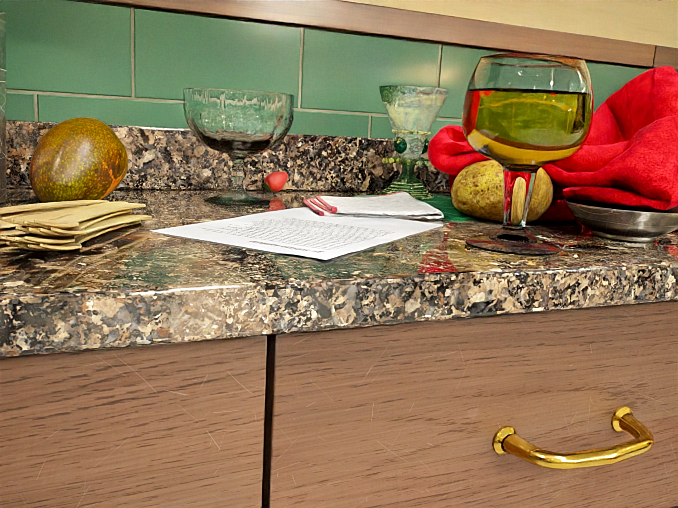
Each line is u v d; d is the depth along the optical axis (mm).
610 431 488
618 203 549
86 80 704
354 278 358
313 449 385
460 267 399
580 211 546
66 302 297
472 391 426
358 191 837
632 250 497
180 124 753
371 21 815
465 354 417
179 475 353
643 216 512
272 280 341
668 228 525
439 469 427
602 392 476
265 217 560
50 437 321
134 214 498
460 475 436
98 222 434
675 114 558
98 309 304
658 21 1019
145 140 716
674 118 533
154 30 722
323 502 395
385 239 482
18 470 318
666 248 515
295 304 345
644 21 1007
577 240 531
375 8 814
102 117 718
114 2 694
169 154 729
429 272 380
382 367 393
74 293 299
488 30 887
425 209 609
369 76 838
